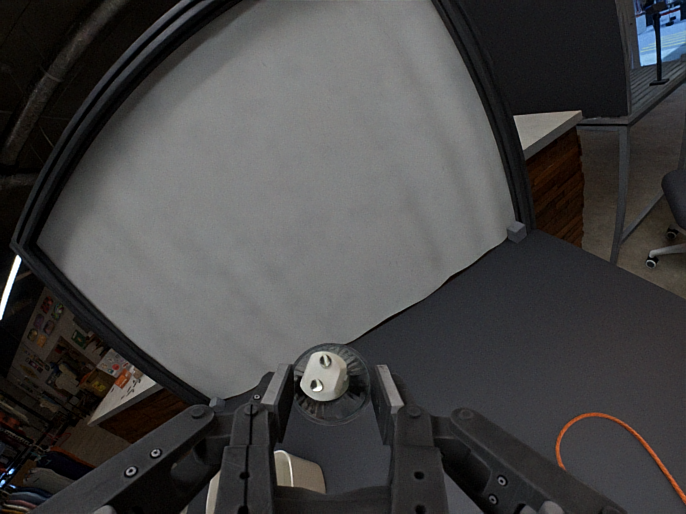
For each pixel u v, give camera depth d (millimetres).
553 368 249
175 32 214
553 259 385
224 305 471
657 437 105
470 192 459
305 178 397
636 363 168
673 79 359
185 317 471
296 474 260
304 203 416
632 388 154
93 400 4139
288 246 438
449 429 61
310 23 281
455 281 525
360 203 427
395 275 507
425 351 426
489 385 298
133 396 723
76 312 358
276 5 253
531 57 612
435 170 424
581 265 329
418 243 482
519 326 340
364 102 358
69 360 3337
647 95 402
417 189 442
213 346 519
